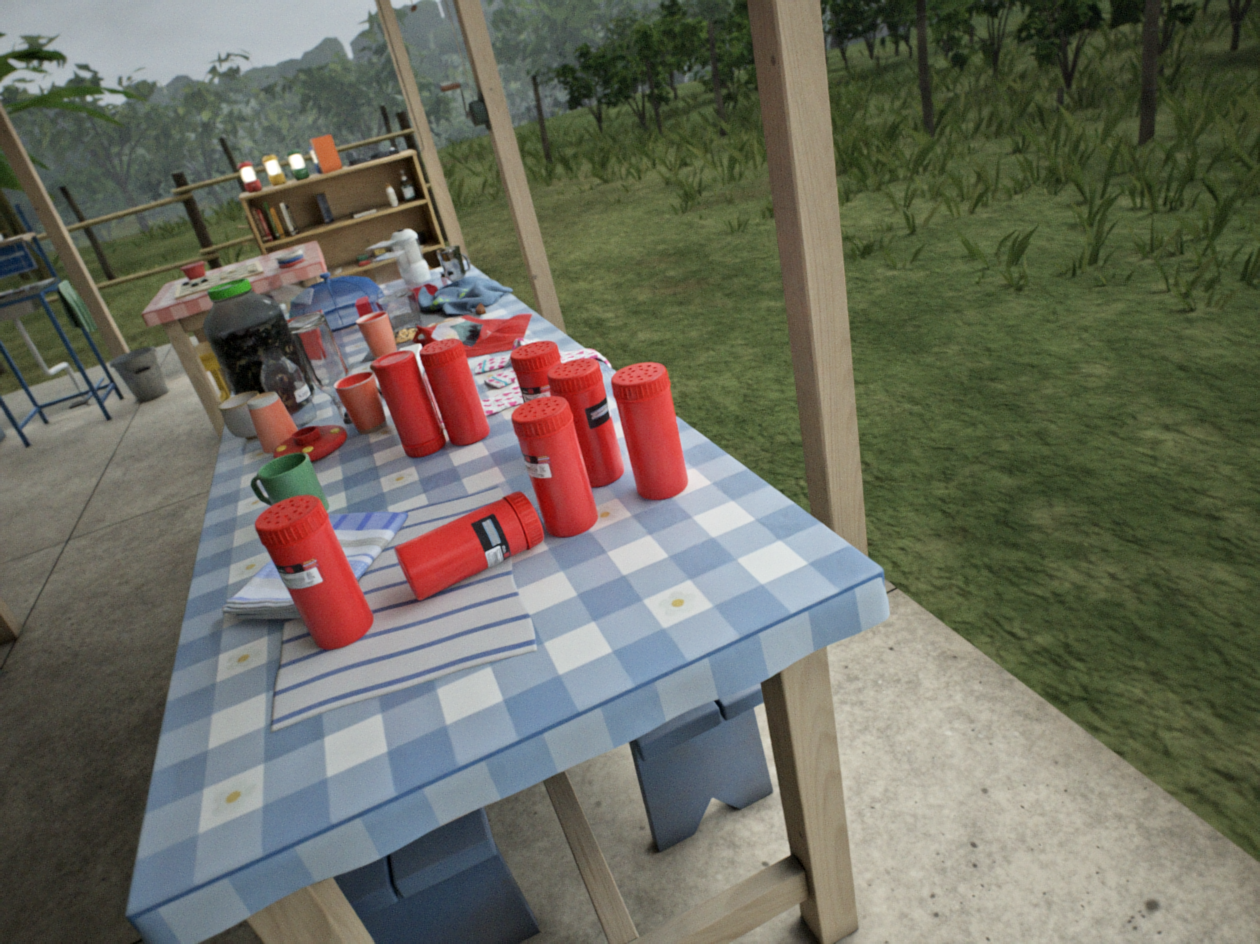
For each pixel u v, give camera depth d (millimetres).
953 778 1465
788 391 3180
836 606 856
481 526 991
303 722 840
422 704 827
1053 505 2172
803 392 1641
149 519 3318
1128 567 1896
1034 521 2128
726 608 862
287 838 706
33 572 3098
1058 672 1628
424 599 997
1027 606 1855
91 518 3465
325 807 729
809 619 847
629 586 934
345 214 5284
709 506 1053
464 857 1028
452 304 2228
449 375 1333
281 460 1272
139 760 1980
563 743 778
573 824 1332
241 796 762
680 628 849
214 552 1237
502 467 1289
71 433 4720
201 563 1213
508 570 1015
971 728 1554
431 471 1333
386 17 4958
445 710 812
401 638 935
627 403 1026
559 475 1010
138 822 1791
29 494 3919
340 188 5213
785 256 1512
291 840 704
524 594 964
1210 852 1243
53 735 2142
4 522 3651
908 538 2180
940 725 1576
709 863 1418
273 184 4924
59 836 1800
